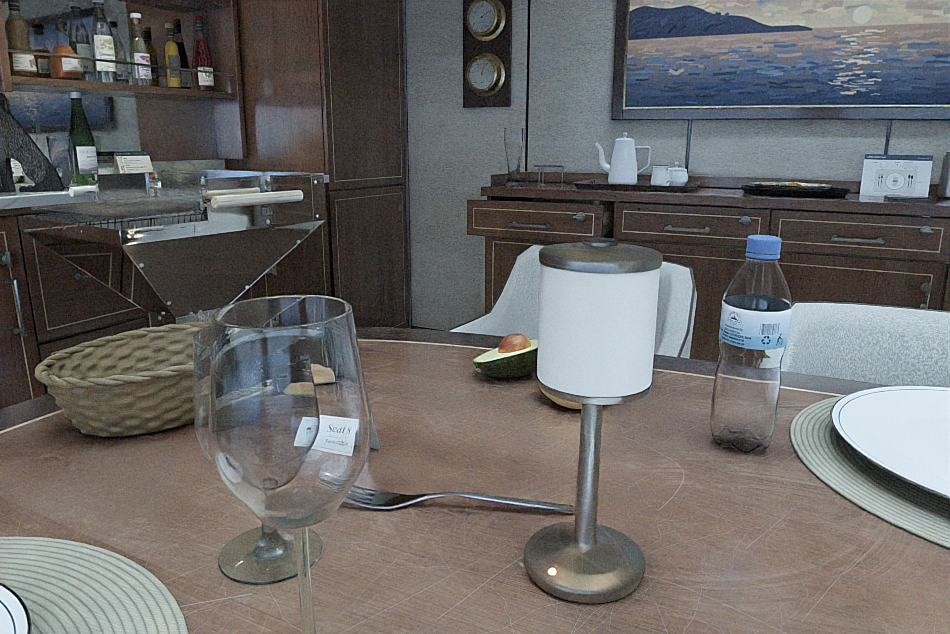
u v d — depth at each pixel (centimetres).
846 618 39.8
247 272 160.6
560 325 38.3
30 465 58.8
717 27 246.5
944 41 215.8
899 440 62.1
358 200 291.2
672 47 255.3
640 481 56.9
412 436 65.7
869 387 79.1
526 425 68.4
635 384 38.6
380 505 52.4
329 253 280.5
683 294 119.8
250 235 150.1
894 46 222.6
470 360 89.1
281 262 251.8
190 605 41.0
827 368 93.4
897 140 230.1
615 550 44.2
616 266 36.2
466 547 47.4
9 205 158.9
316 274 271.2
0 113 168.6
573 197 240.5
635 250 39.1
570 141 283.9
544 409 72.6
